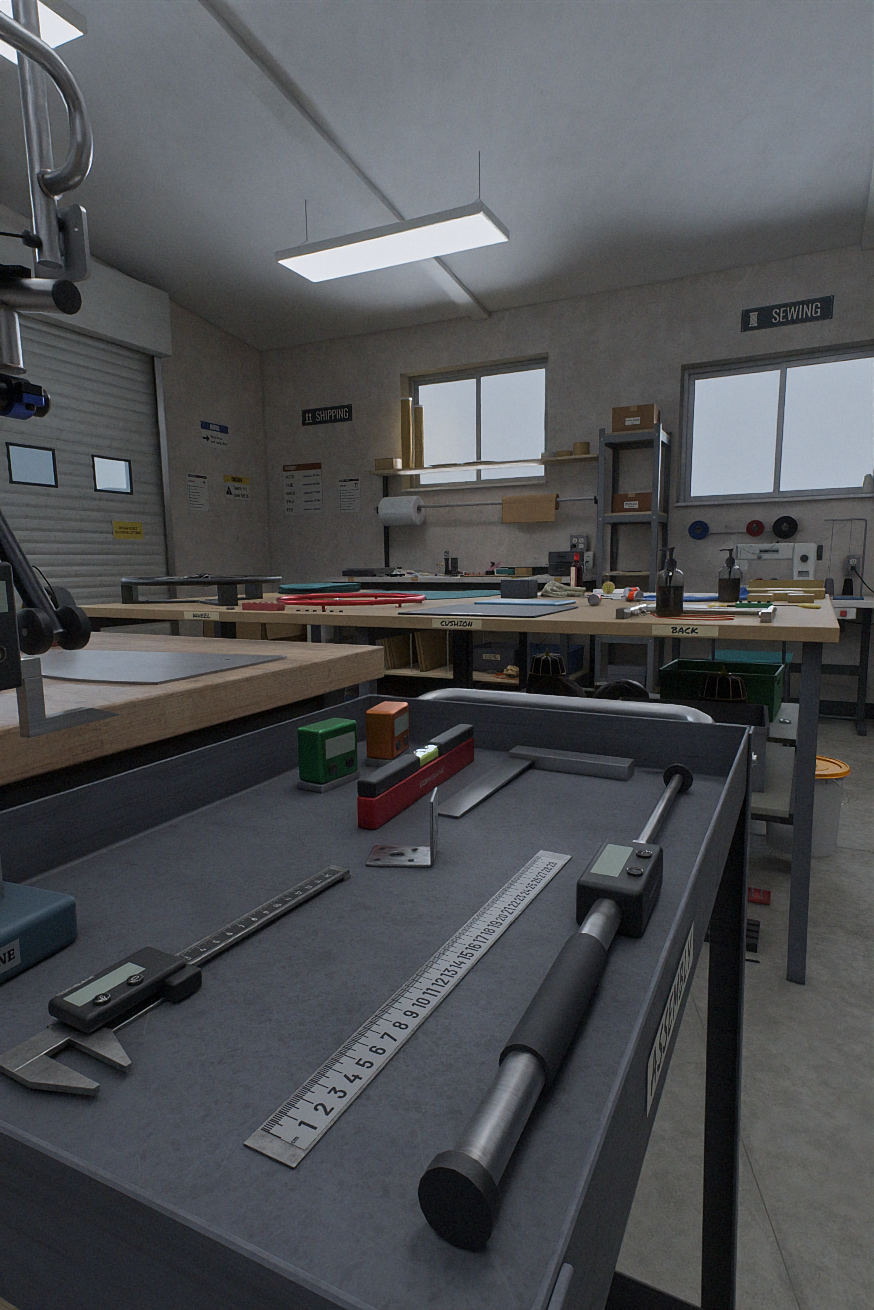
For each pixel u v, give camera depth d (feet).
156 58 10.396
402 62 10.223
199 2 9.309
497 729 2.797
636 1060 0.850
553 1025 1.051
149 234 14.885
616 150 11.793
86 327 15.054
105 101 11.279
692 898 1.249
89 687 2.315
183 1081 1.062
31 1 2.349
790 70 10.148
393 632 7.673
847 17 9.333
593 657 17.172
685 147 11.679
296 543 20.920
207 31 9.729
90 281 15.098
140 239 15.093
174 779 2.108
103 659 2.905
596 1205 0.697
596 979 1.212
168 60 10.417
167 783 2.086
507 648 18.082
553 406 17.172
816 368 15.183
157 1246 0.652
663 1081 1.041
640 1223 3.791
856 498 14.744
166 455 17.473
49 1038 1.132
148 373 17.193
